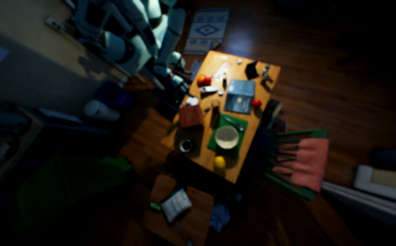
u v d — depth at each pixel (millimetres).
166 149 1620
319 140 576
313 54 1584
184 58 1994
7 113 957
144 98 1928
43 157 1223
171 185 853
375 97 1316
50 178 881
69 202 856
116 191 1373
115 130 1867
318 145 573
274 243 1150
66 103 1498
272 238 1162
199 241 731
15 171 997
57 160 979
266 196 1263
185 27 2189
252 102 784
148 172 1581
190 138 840
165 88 1565
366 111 1297
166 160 1578
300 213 1173
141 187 1545
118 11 698
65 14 1217
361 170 1143
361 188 1084
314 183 530
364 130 1255
